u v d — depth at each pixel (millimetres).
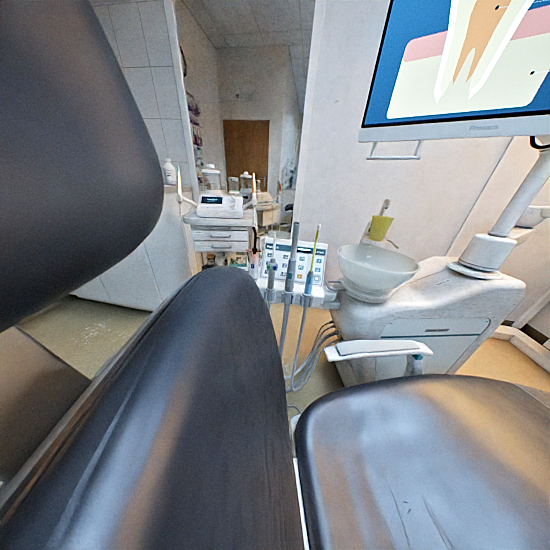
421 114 393
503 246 554
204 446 99
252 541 126
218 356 142
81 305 1410
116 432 76
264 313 311
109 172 67
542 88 310
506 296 597
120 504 62
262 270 588
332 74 953
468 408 476
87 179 58
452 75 352
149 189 84
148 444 76
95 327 1220
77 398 107
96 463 67
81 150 59
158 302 1241
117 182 69
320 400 519
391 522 351
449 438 431
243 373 191
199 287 179
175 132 1222
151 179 85
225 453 118
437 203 1130
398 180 1113
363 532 339
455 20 327
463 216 1136
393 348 523
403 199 1155
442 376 559
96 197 59
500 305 617
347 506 365
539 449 405
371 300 563
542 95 312
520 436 425
